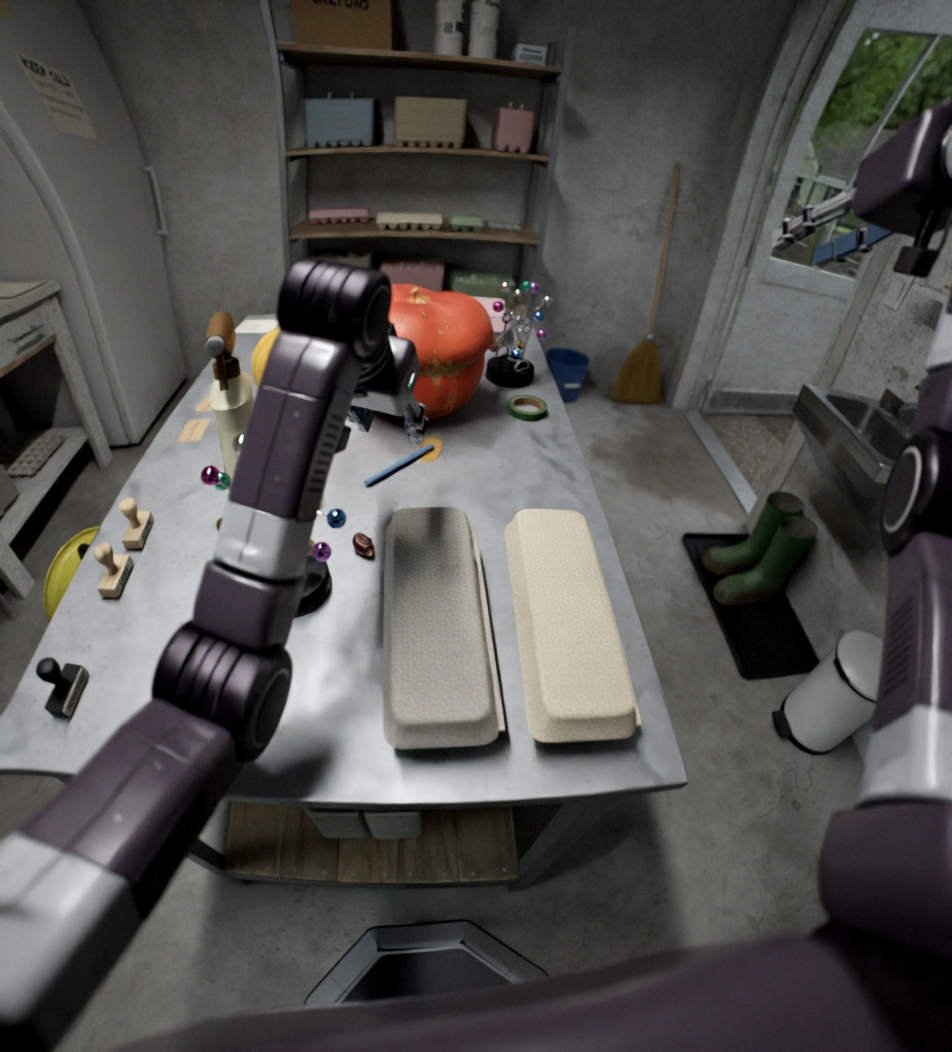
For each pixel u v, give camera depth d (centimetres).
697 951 15.3
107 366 188.0
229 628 35.1
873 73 1471.0
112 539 62.3
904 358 124.3
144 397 220.3
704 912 107.6
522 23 165.2
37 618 148.0
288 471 34.8
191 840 27.4
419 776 45.7
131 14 157.3
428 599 52.0
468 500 74.2
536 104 189.1
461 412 91.4
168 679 32.7
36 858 19.2
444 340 75.1
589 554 58.6
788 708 147.5
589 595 54.2
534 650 49.3
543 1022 10.6
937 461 26.7
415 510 61.3
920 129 32.4
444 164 208.5
